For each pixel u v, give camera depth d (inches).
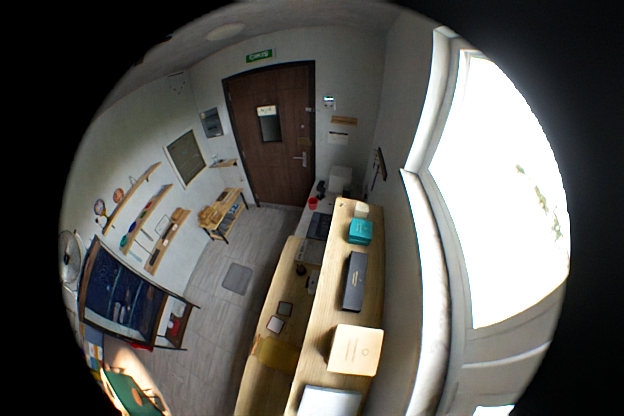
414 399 6.17
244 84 38.33
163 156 40.94
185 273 71.34
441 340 8.44
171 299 60.29
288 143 63.50
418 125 14.24
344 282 22.93
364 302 21.23
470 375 4.10
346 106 44.18
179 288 66.74
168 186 43.91
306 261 43.89
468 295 8.02
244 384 26.66
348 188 62.19
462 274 9.36
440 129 12.05
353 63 27.79
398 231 21.40
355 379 15.46
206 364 52.78
